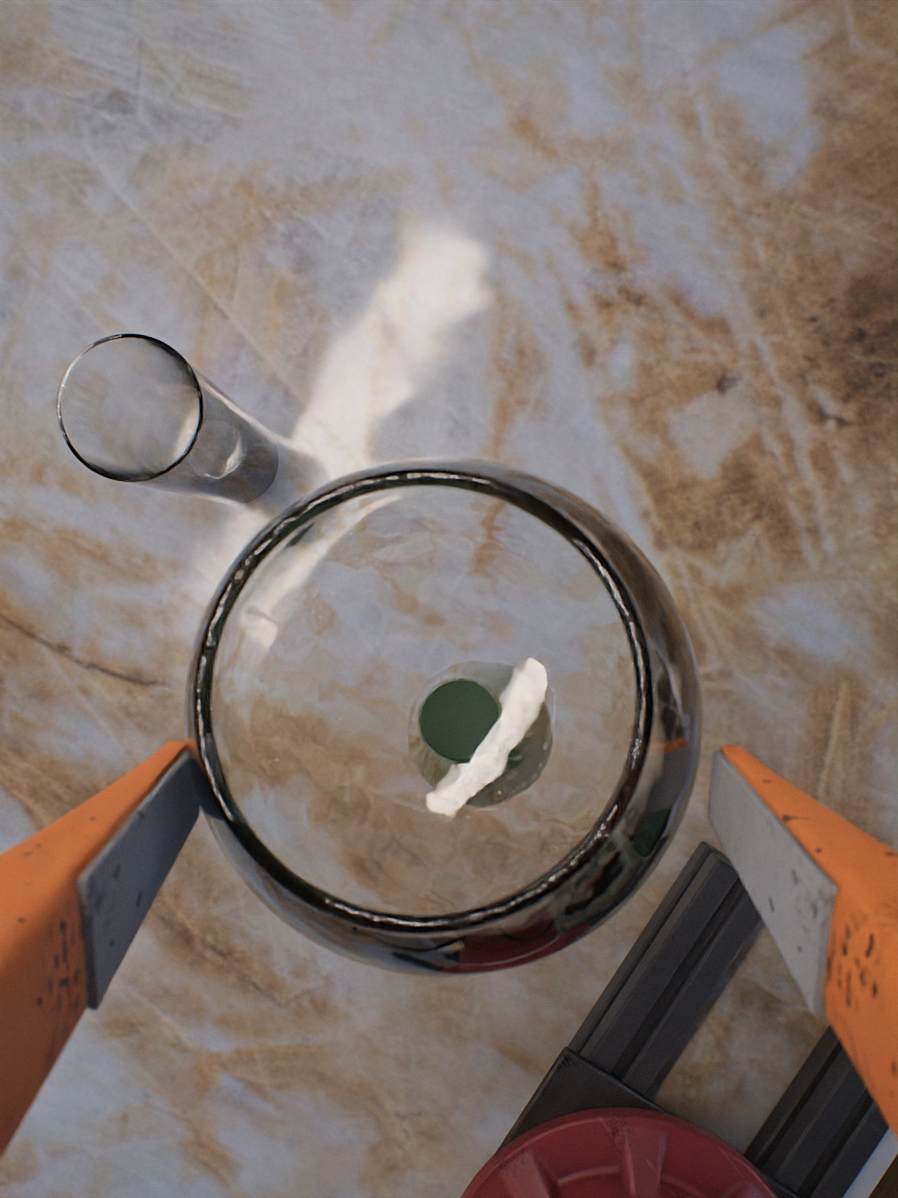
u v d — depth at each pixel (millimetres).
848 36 561
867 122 563
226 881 590
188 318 577
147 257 576
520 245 570
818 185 565
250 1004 592
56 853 109
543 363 573
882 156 563
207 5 569
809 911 109
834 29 561
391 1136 593
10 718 589
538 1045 589
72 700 587
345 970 590
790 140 564
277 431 578
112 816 120
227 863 589
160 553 583
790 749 578
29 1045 93
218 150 572
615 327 571
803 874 111
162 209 574
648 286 569
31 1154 599
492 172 569
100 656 586
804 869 111
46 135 574
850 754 577
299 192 572
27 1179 600
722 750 148
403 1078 592
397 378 575
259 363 577
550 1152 534
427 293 573
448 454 576
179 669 585
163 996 593
